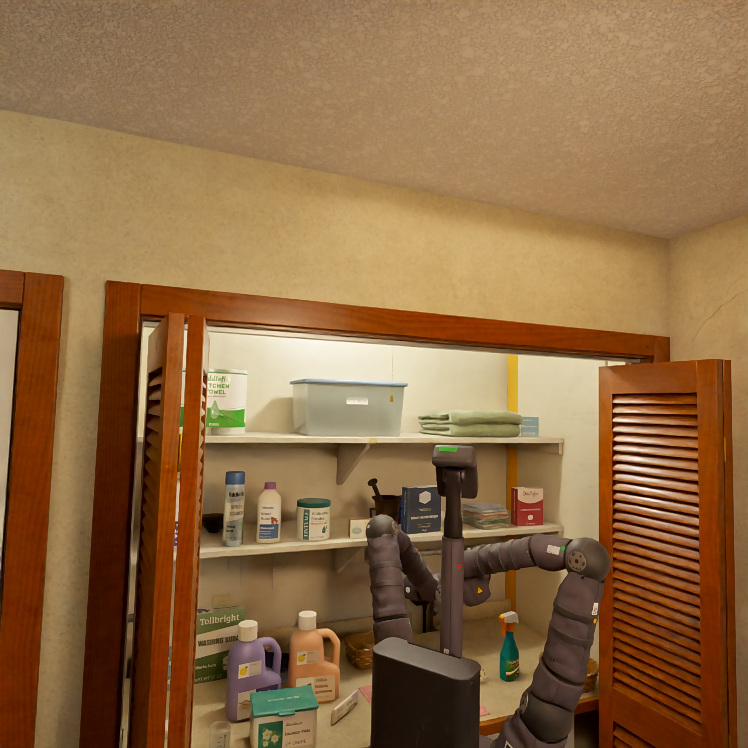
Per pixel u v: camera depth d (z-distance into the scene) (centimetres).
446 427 213.3
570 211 157.8
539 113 106.5
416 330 141.3
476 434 209.9
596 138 115.6
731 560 140.2
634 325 172.3
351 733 155.1
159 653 88.6
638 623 157.9
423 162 128.9
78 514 111.6
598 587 115.5
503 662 188.0
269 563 214.1
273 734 144.5
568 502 218.0
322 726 158.1
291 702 149.5
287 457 218.9
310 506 184.4
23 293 108.8
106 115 111.4
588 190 142.6
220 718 160.8
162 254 120.3
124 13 82.0
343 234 136.6
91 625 110.1
